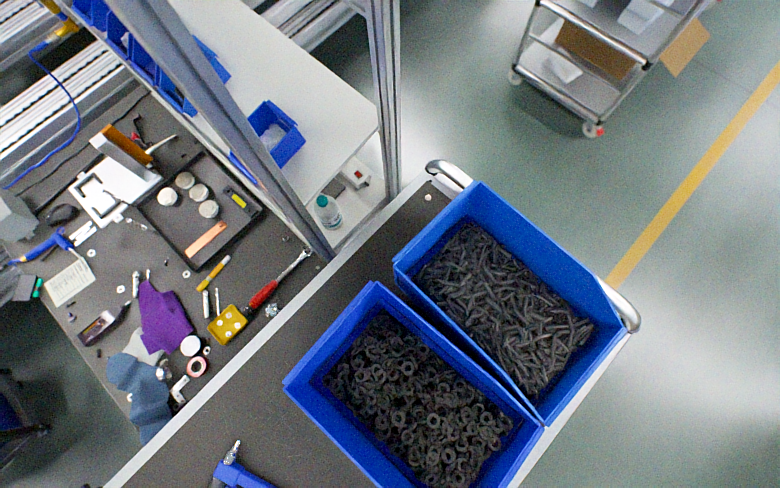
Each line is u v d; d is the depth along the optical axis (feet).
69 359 6.058
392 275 2.354
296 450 2.071
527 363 1.989
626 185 6.546
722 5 7.681
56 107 4.730
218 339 3.576
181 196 4.110
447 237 2.388
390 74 2.179
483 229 2.275
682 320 5.802
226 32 3.164
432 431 1.914
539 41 6.049
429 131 7.074
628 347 5.717
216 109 1.415
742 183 6.456
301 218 2.640
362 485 2.004
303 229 2.704
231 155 2.773
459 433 1.908
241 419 2.134
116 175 4.213
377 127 2.785
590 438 5.360
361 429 2.065
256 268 3.821
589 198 6.502
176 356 3.584
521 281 2.143
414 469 1.897
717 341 5.684
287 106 2.926
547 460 5.300
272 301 3.707
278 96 2.958
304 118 2.881
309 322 2.287
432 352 2.124
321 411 1.838
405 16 7.989
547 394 2.055
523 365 1.993
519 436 1.934
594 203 6.469
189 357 3.575
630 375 5.593
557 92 6.538
